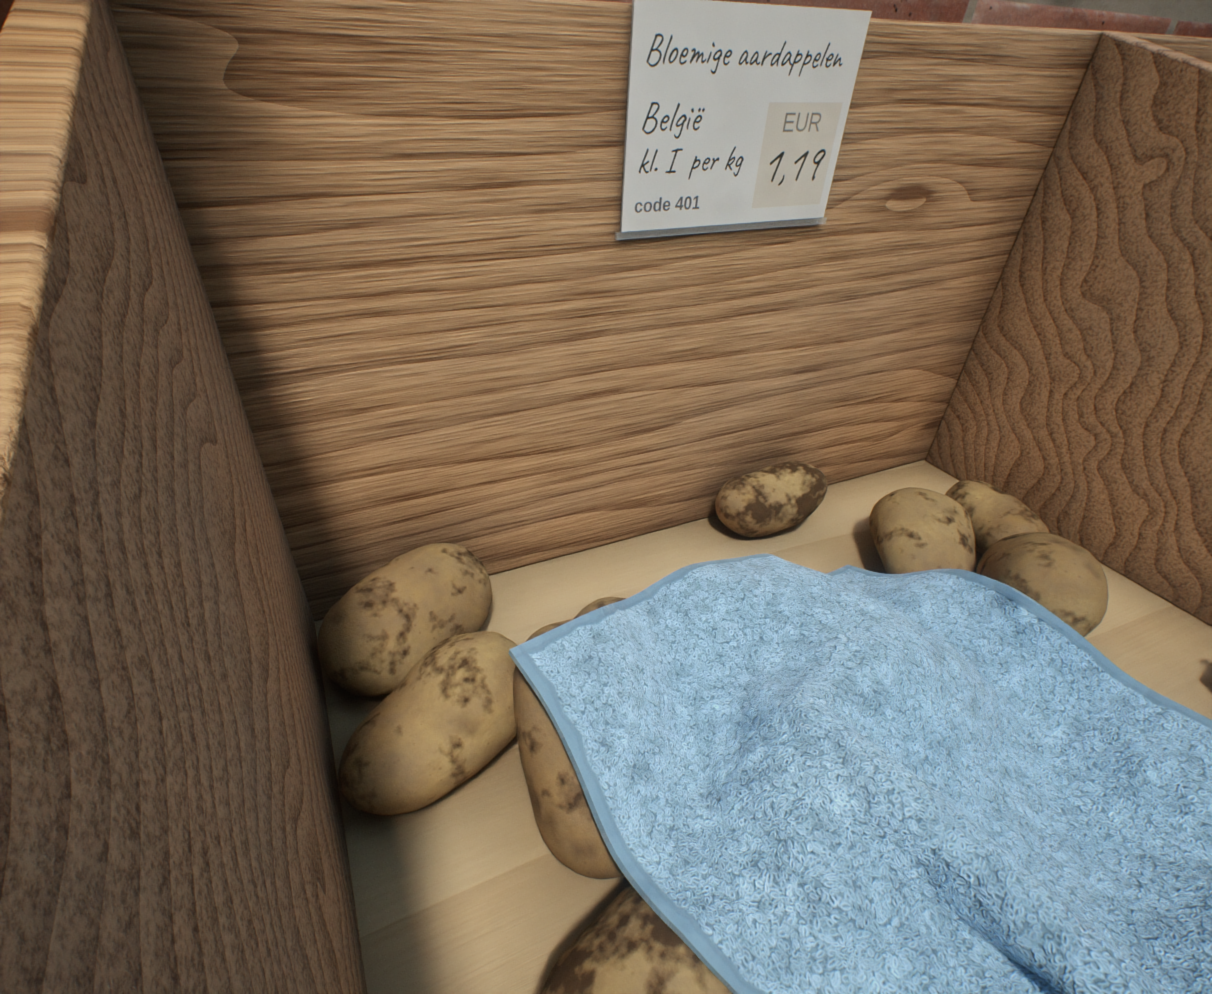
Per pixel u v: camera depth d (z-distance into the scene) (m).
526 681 0.286
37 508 0.083
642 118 0.324
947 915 0.227
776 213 0.388
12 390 0.086
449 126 0.295
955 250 0.476
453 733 0.294
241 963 0.117
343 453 0.364
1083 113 0.437
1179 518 0.439
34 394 0.090
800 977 0.213
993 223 0.477
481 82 0.290
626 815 0.255
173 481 0.153
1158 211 0.412
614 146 0.331
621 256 0.367
